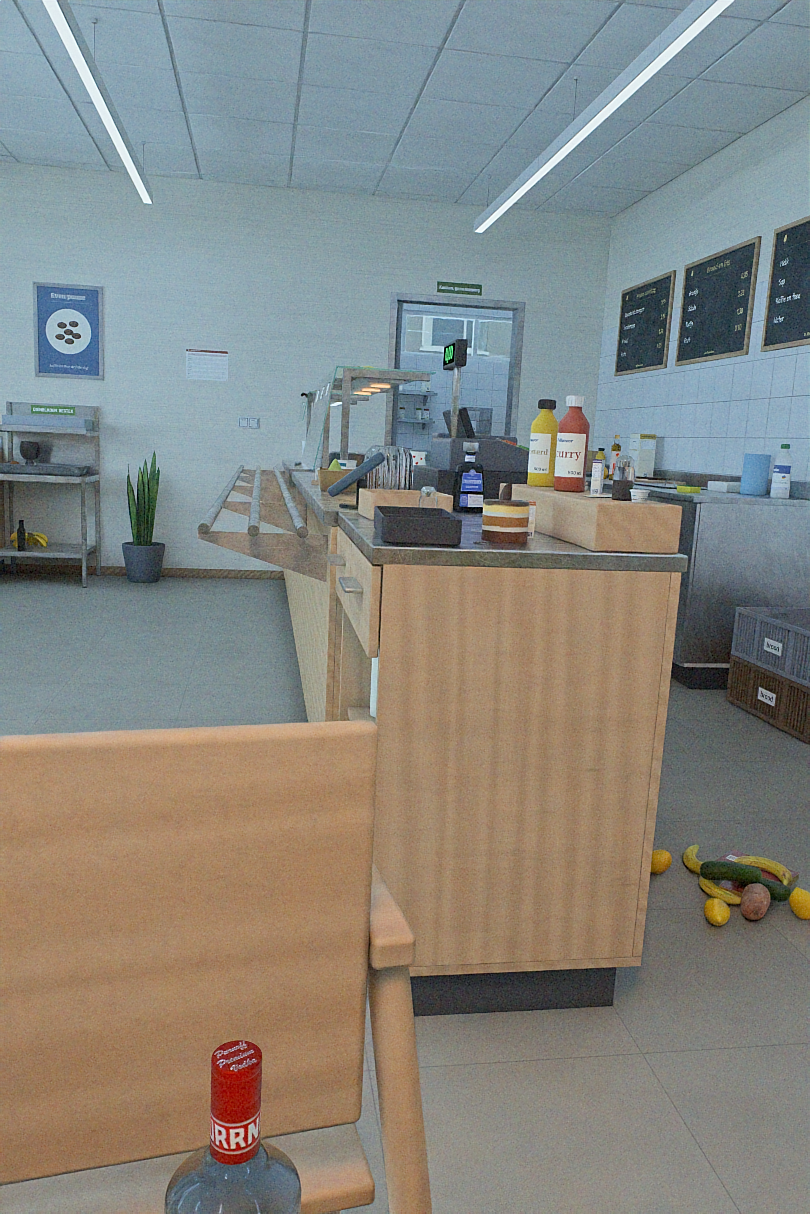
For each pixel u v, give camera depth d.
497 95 4.531
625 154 5.329
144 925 0.538
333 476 2.976
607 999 1.782
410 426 11.564
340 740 0.552
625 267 6.516
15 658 4.208
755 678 3.853
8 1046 0.527
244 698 3.750
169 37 4.068
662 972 1.913
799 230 4.379
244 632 5.001
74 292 6.311
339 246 6.532
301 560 2.360
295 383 6.660
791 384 4.442
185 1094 0.566
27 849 0.510
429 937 1.653
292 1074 0.585
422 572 1.527
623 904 1.703
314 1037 0.585
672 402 5.725
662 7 3.574
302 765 0.548
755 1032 1.728
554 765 1.629
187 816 0.533
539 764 1.624
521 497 2.026
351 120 4.987
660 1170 1.383
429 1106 1.493
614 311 6.704
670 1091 1.556
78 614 5.262
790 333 4.437
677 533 1.605
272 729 0.542
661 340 5.872
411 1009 0.607
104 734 0.517
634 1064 1.621
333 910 0.572
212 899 0.547
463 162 5.630
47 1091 0.539
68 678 3.918
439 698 1.572
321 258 6.528
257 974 0.565
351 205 6.494
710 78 4.202
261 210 6.408
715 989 1.861
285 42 4.041
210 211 6.358
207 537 2.312
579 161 5.500
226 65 4.326
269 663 4.347
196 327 6.484
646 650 1.615
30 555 6.058
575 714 1.617
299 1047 0.583
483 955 1.677
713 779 3.076
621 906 1.703
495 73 4.265
